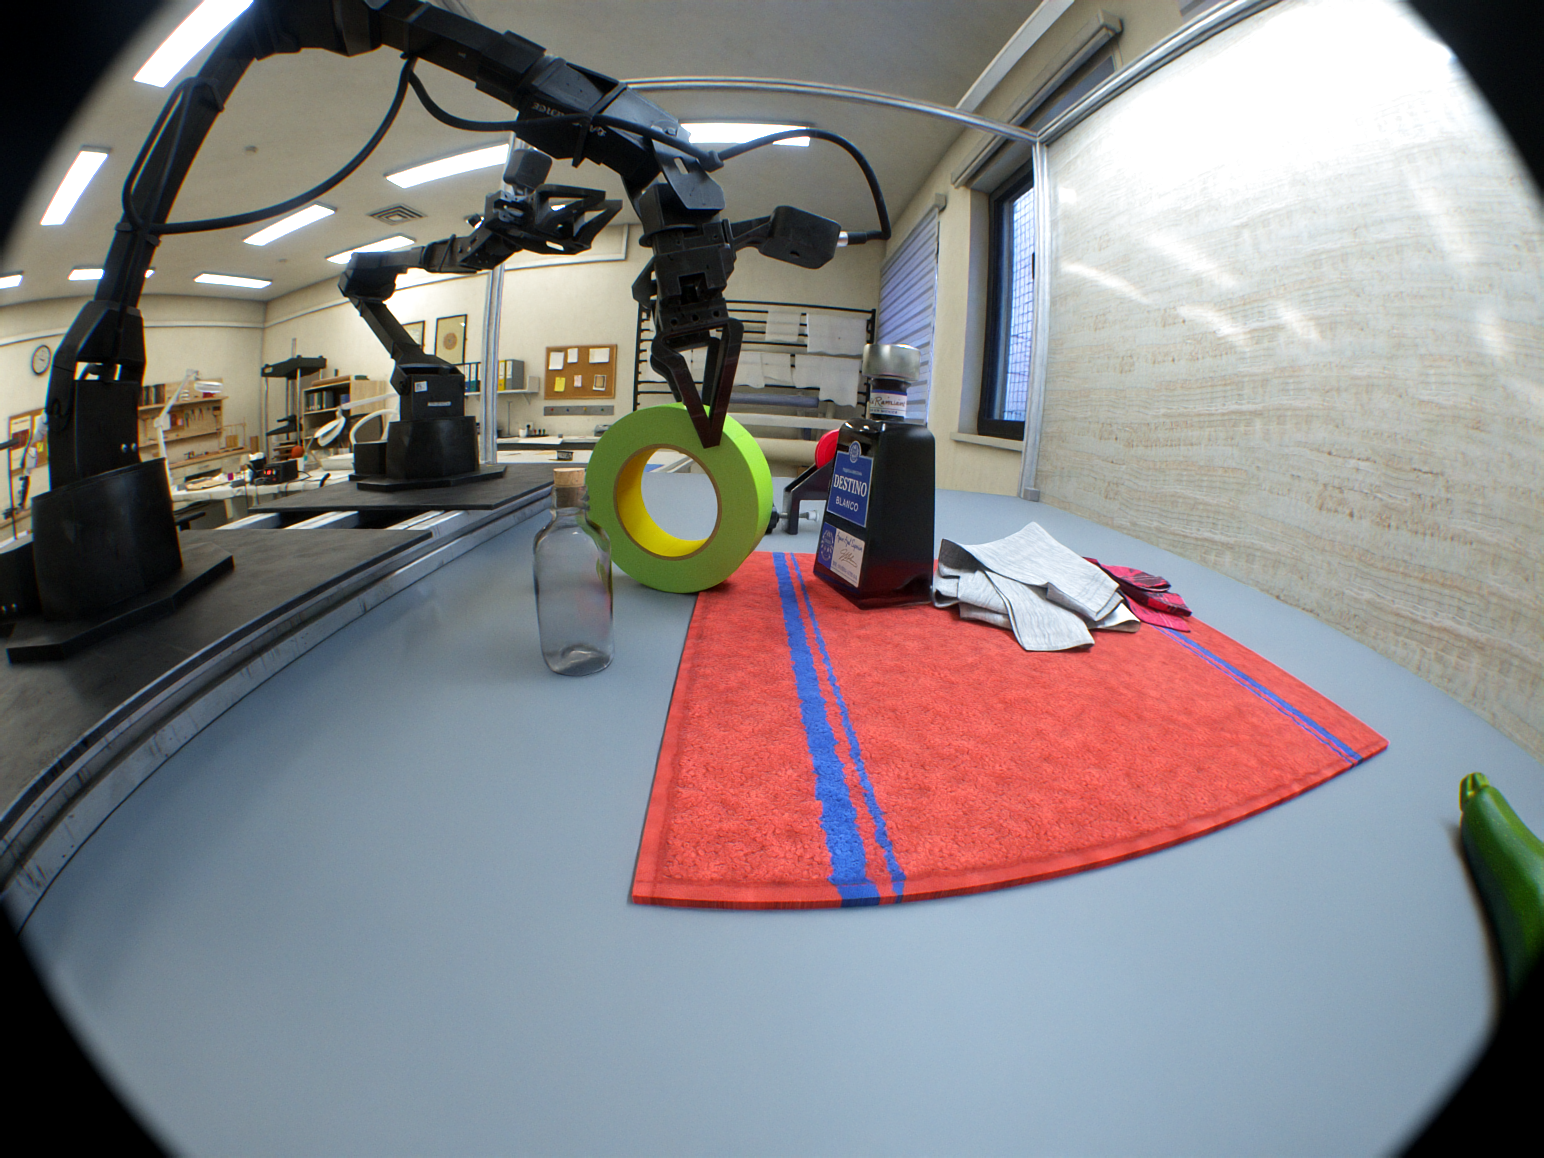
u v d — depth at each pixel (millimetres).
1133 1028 78
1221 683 255
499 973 93
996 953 111
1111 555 617
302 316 4275
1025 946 112
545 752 187
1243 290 468
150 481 142
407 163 2283
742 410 5021
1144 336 709
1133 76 504
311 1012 58
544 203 410
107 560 109
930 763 193
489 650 262
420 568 358
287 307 4195
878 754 198
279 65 689
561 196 407
